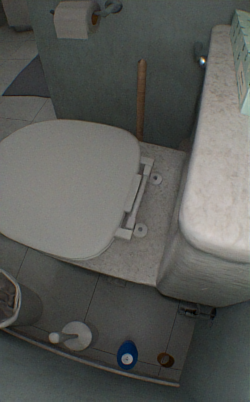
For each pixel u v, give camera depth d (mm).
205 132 240
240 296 363
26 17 1650
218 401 398
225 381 415
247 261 207
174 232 309
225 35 339
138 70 658
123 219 597
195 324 847
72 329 722
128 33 661
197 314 658
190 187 215
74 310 881
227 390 387
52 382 409
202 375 561
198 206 205
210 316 673
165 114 929
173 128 982
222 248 197
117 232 559
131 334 843
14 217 565
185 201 212
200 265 271
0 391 265
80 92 938
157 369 784
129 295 906
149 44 680
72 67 832
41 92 1381
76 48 752
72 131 672
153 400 470
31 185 598
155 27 621
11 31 1880
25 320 742
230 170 217
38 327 849
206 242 199
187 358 774
